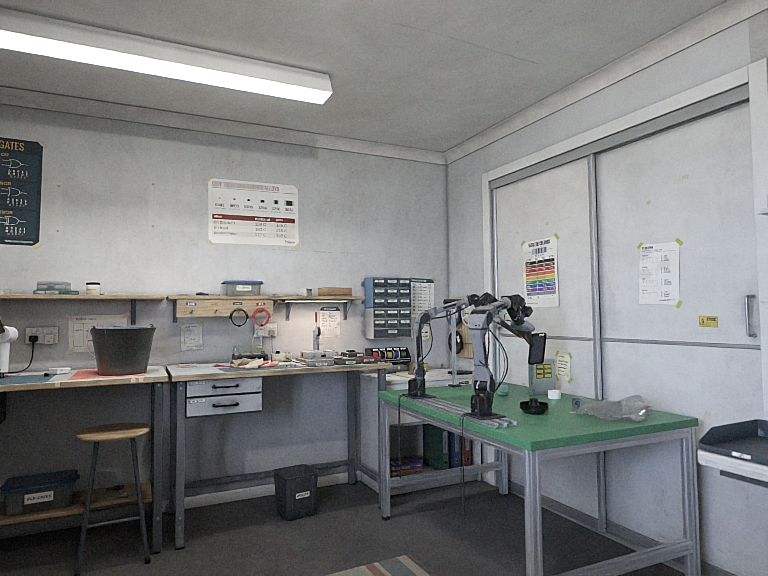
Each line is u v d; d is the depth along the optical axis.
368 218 3.789
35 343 2.860
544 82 2.821
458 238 3.948
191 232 3.247
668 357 2.448
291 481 2.930
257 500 3.271
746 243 2.142
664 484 2.459
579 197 2.903
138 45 2.285
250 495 3.314
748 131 2.140
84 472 2.932
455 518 2.951
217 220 3.319
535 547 1.793
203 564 2.437
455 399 2.693
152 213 3.153
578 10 2.150
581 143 2.843
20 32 2.073
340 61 2.562
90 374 2.647
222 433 3.269
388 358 3.799
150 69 2.419
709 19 2.192
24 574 2.360
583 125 2.854
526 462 1.827
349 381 3.576
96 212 3.022
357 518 2.966
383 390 3.130
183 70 2.474
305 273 3.559
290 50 2.451
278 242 3.486
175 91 2.885
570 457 2.940
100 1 2.054
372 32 2.302
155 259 3.148
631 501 2.621
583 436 1.896
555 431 1.948
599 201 2.824
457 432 2.236
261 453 3.369
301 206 3.570
